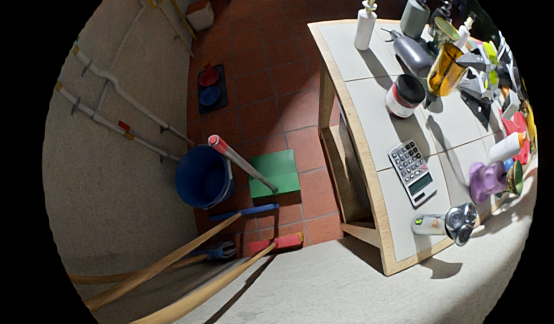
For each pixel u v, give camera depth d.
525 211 0.135
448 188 0.345
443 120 0.379
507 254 0.111
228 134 1.248
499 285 0.070
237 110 1.282
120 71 0.607
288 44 1.383
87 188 0.397
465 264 0.204
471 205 0.188
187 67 1.407
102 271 0.343
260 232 1.099
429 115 0.385
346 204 0.930
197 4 1.317
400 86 0.320
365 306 0.243
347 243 0.840
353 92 0.410
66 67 0.186
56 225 0.169
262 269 0.697
